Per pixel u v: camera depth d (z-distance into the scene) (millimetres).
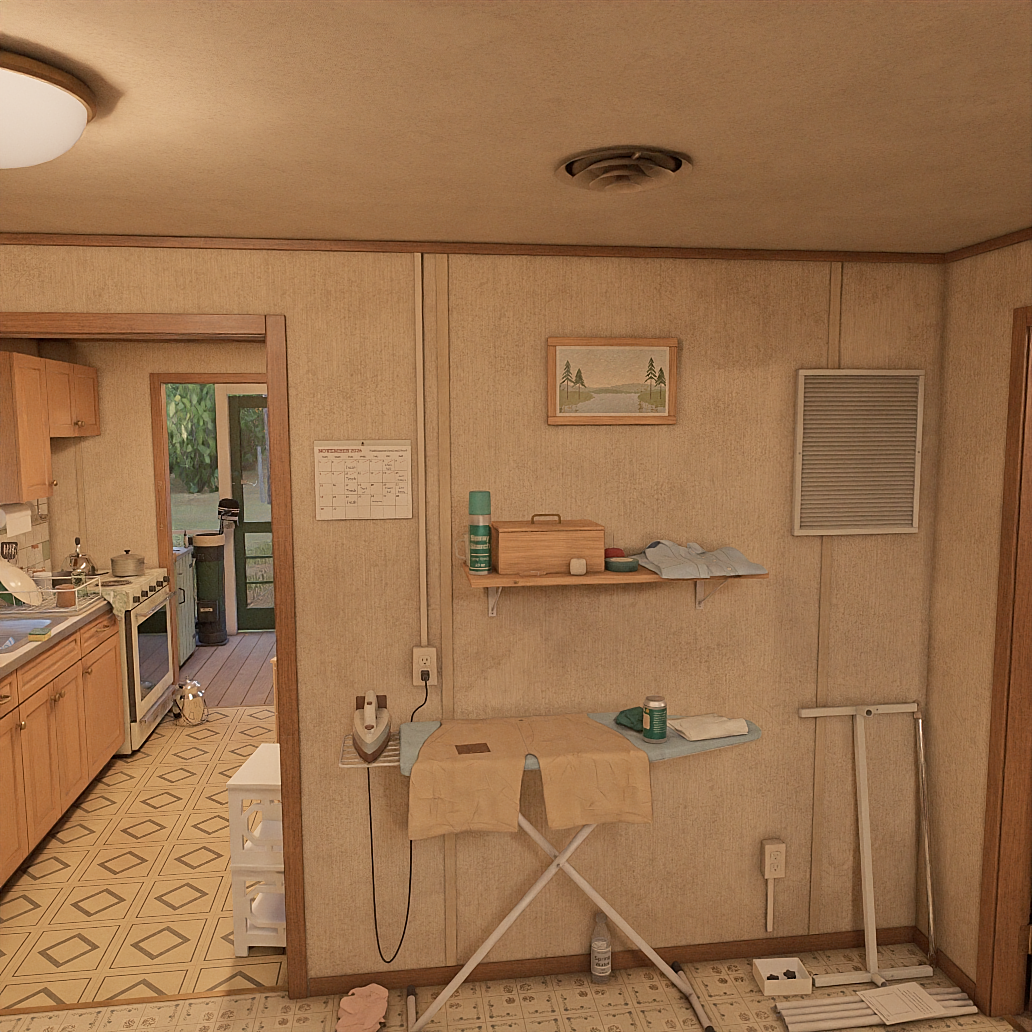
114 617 4509
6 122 1257
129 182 1884
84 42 1195
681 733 2525
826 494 2767
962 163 1777
